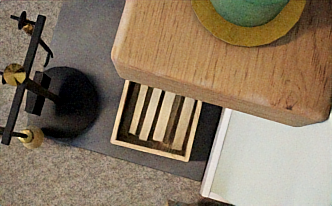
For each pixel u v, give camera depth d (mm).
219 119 1765
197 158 1739
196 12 609
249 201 963
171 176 1756
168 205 1451
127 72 656
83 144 1737
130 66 618
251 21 583
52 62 1748
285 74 616
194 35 617
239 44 608
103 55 1750
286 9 610
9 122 1227
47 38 1771
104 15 1756
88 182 1752
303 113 616
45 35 1771
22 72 1156
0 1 1775
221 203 1754
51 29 1772
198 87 621
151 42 616
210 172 1638
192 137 1667
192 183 1756
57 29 1752
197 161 1739
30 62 1233
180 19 617
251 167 1040
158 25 617
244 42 608
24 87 1232
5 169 1751
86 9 1756
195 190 1755
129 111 1719
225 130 1644
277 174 803
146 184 1754
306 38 618
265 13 554
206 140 1742
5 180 1750
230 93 617
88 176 1753
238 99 622
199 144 1741
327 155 587
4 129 1310
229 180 1289
